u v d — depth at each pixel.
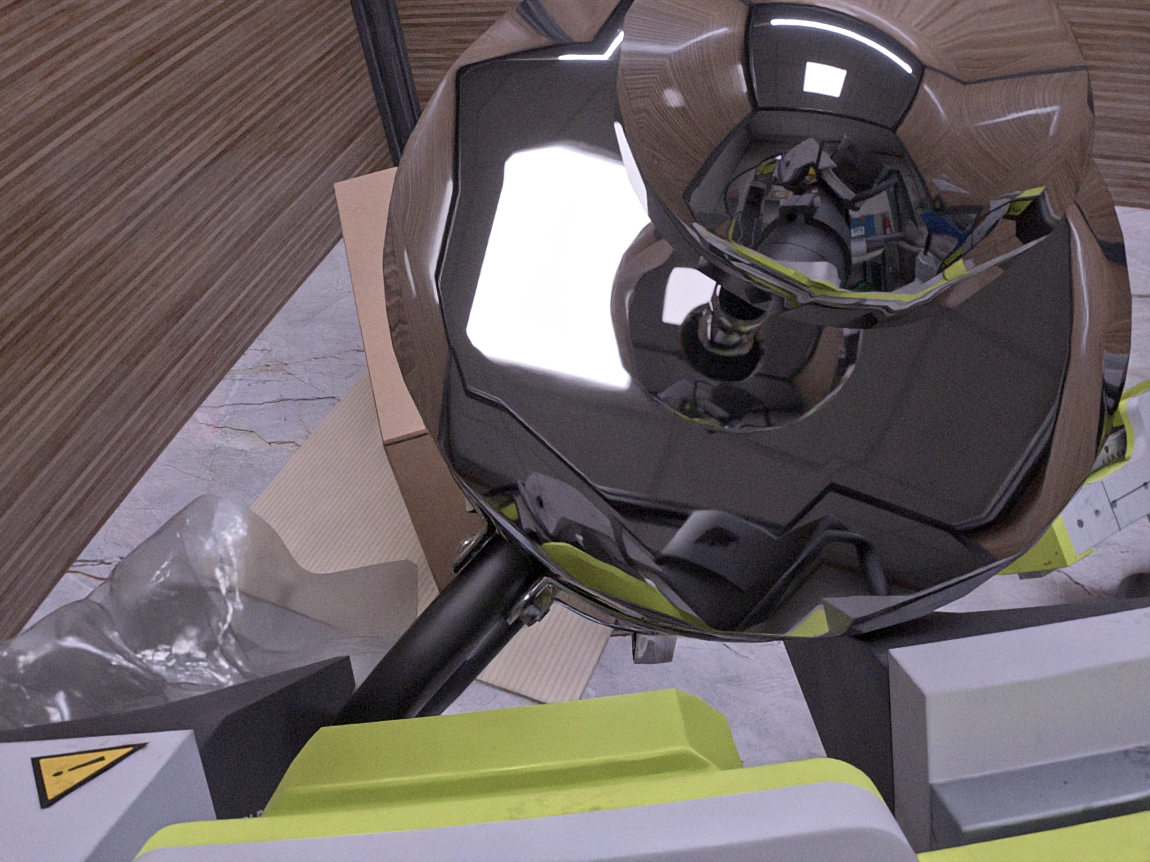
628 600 0.100
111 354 0.553
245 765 0.108
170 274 0.594
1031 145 0.072
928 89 0.073
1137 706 0.083
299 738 0.127
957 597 0.100
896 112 0.073
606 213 0.108
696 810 0.054
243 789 0.106
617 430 0.103
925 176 0.071
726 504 0.101
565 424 0.103
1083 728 0.084
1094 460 0.103
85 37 0.492
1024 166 0.072
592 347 0.105
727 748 0.063
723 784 0.056
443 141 0.112
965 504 0.102
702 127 0.072
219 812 0.099
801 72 0.073
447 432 0.104
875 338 0.105
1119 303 0.108
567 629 0.463
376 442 0.585
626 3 0.117
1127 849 0.071
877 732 0.101
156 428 0.602
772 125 0.072
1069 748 0.084
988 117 0.073
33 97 0.466
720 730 0.065
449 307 0.107
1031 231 0.070
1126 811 0.077
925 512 0.101
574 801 0.057
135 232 0.557
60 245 0.502
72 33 0.483
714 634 0.099
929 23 0.075
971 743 0.084
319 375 0.651
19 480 0.496
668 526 0.101
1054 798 0.078
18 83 0.455
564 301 0.106
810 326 0.105
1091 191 0.112
